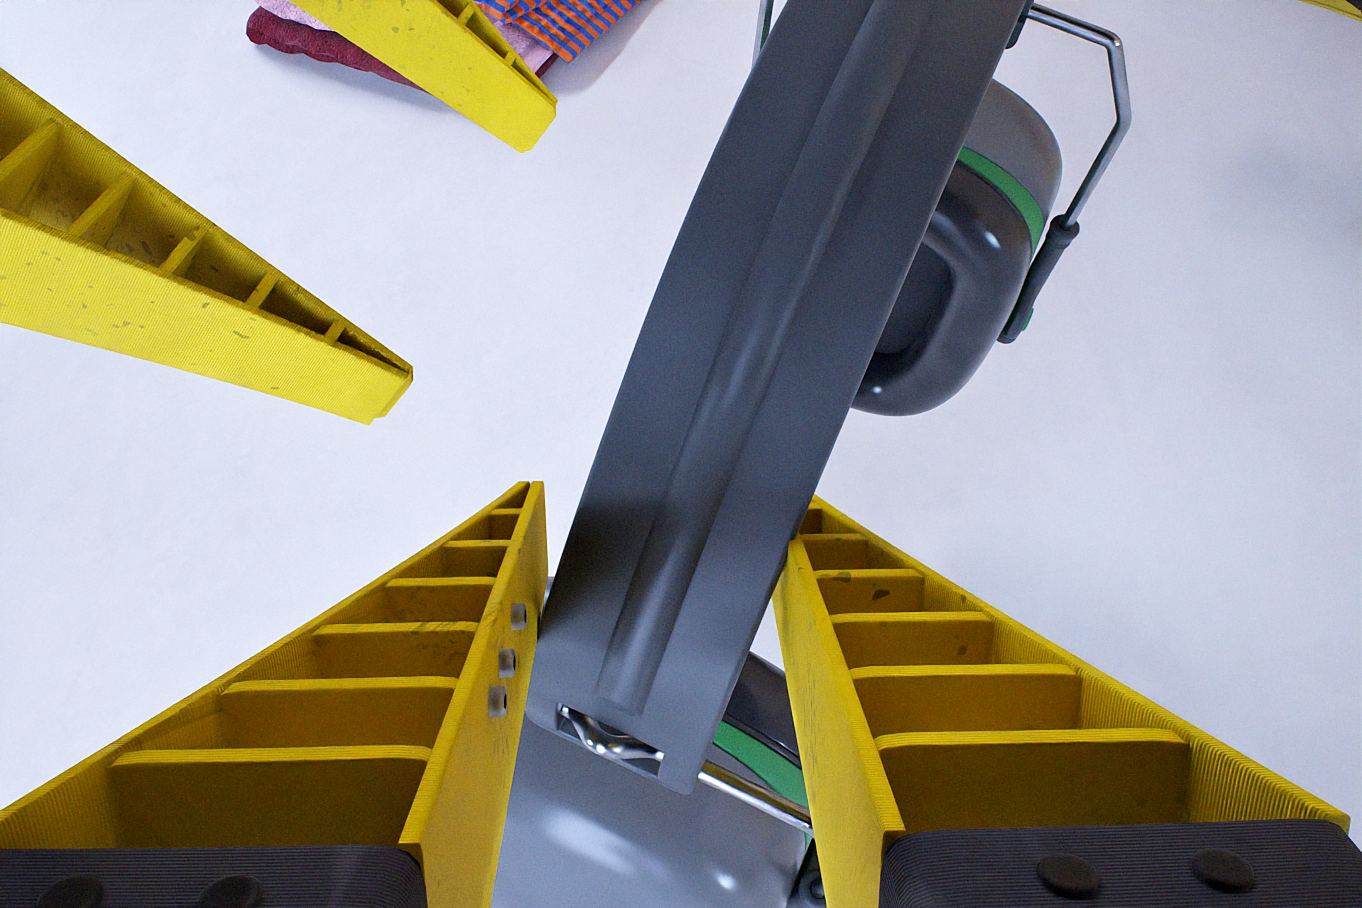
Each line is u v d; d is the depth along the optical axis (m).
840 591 0.146
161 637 0.411
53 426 0.475
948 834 0.091
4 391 0.488
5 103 0.191
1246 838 0.090
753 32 0.615
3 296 0.190
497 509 0.172
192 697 0.114
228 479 0.453
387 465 0.452
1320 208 0.510
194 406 0.477
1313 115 0.548
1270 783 0.098
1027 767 0.106
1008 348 0.471
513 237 0.529
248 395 0.479
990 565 0.410
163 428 0.471
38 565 0.433
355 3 0.277
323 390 0.216
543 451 0.452
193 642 0.409
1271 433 0.437
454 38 0.278
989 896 0.085
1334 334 0.465
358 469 0.452
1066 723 0.121
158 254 0.208
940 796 0.107
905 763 0.106
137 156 0.580
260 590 0.421
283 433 0.465
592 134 0.571
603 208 0.537
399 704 0.118
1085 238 0.506
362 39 0.283
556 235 0.528
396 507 0.440
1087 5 0.612
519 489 0.181
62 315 0.196
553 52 0.595
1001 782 0.107
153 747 0.109
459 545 0.157
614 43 0.616
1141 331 0.472
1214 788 0.104
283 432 0.466
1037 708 0.120
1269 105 0.554
